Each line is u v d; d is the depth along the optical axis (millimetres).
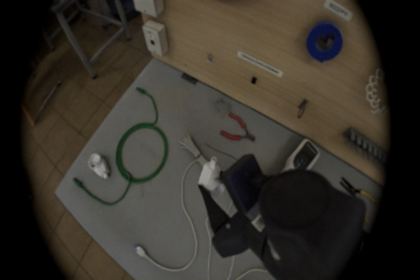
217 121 594
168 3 447
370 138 385
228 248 205
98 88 1637
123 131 571
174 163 529
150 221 459
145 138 562
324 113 426
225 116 603
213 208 259
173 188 498
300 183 129
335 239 85
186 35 498
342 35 281
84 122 1475
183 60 586
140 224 455
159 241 439
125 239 437
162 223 458
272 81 451
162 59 646
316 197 112
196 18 438
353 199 96
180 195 490
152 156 537
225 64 499
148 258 417
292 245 104
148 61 1791
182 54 567
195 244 439
